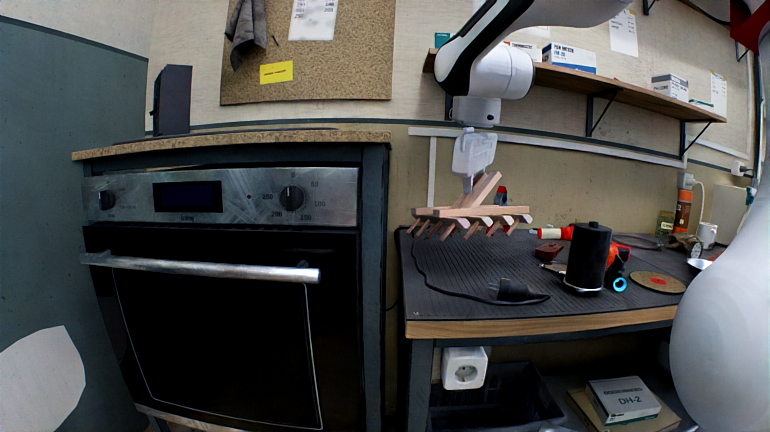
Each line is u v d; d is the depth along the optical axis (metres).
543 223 1.129
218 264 0.418
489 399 1.118
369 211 0.509
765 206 0.109
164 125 0.473
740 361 0.085
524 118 1.035
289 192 0.433
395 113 1.014
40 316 0.496
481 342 0.506
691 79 1.006
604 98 1.012
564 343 1.265
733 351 0.090
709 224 0.932
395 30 0.945
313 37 0.920
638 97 0.890
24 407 0.369
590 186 1.104
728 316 0.098
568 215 1.126
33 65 0.397
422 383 0.517
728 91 1.019
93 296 0.725
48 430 0.427
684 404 0.120
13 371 0.365
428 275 0.635
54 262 0.566
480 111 0.580
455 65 0.445
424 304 0.506
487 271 0.667
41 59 0.418
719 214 0.968
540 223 1.128
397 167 1.057
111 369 0.763
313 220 0.470
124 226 0.456
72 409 0.544
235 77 0.934
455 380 0.503
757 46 0.116
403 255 0.758
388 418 1.285
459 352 0.506
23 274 0.449
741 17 0.129
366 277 0.535
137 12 0.749
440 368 0.546
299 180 0.455
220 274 0.414
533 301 0.499
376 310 0.550
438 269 0.671
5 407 0.306
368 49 0.943
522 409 1.028
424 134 1.018
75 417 0.547
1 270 0.374
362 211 0.508
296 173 0.452
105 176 0.428
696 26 0.941
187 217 0.457
